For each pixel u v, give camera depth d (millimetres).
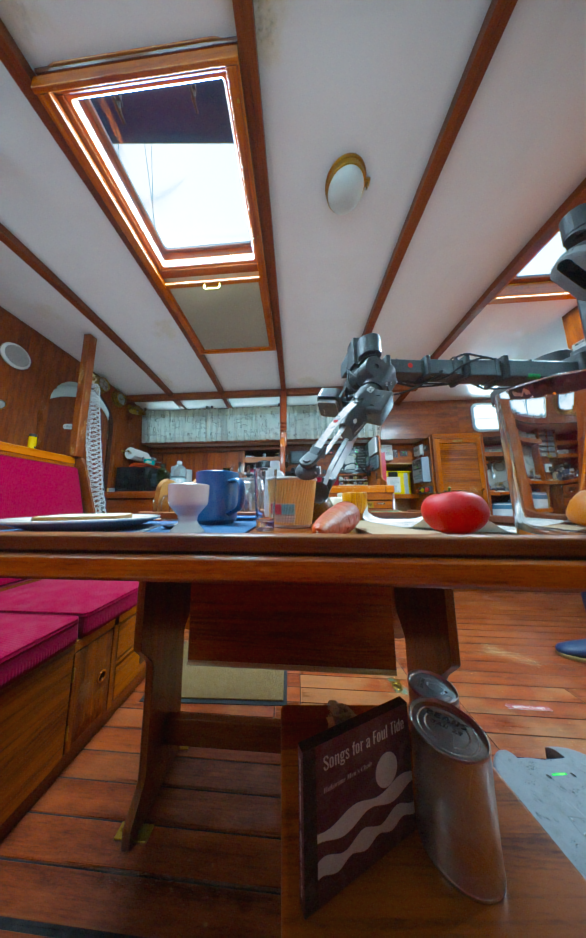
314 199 867
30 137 715
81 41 565
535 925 191
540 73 612
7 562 180
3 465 1028
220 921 422
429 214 914
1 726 517
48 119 660
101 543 180
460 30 555
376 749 241
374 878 216
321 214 913
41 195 852
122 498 2035
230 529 322
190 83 643
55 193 847
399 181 819
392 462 2527
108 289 1227
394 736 252
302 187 834
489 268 1123
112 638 833
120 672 865
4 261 1085
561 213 885
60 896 450
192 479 2649
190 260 1091
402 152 751
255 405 2458
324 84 626
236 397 2207
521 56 588
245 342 1543
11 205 881
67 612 724
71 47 573
